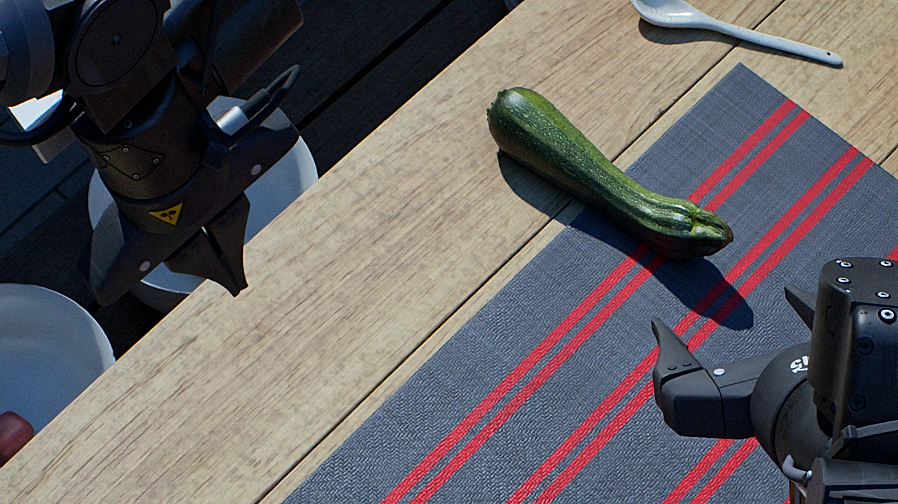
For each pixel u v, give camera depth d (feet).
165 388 4.090
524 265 4.309
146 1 2.864
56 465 3.985
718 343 4.258
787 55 4.651
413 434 4.089
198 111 3.171
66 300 4.902
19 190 7.207
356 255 4.282
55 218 5.308
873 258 3.227
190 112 3.139
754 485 4.108
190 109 3.138
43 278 5.217
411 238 4.315
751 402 3.409
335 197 4.347
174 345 4.139
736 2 4.712
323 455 4.053
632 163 4.456
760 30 4.679
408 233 4.320
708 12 4.689
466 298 4.259
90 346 4.936
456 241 4.322
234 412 4.079
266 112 3.253
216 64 3.087
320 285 4.239
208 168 3.240
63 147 3.358
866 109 4.598
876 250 4.409
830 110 4.586
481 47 4.577
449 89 4.512
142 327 5.175
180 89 3.088
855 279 3.134
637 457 4.112
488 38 4.591
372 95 5.590
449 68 4.540
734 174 4.468
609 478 4.084
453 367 4.170
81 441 4.016
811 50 4.646
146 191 3.187
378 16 5.726
